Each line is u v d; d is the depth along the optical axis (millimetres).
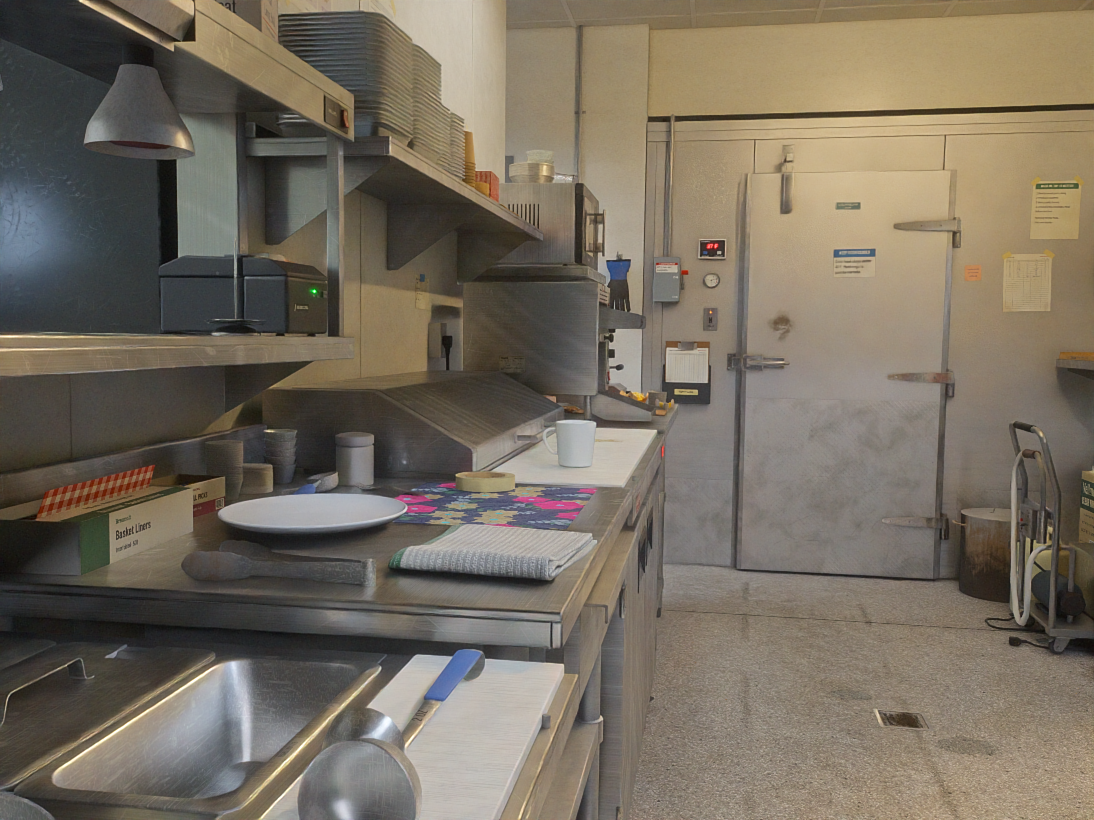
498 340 3339
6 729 844
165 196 2044
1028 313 5010
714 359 5273
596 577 1345
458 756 794
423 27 3183
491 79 4134
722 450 5298
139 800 721
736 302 5235
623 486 1984
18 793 734
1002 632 4223
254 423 2077
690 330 5283
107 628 1594
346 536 1418
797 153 5136
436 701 863
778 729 3131
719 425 5292
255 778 756
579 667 1257
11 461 1369
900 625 4296
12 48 2051
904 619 4389
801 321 5097
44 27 1442
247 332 1620
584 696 1891
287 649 1071
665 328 5304
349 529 1383
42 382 1426
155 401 1710
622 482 1983
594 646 1414
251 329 1633
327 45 1989
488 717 875
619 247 5314
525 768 803
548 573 1166
